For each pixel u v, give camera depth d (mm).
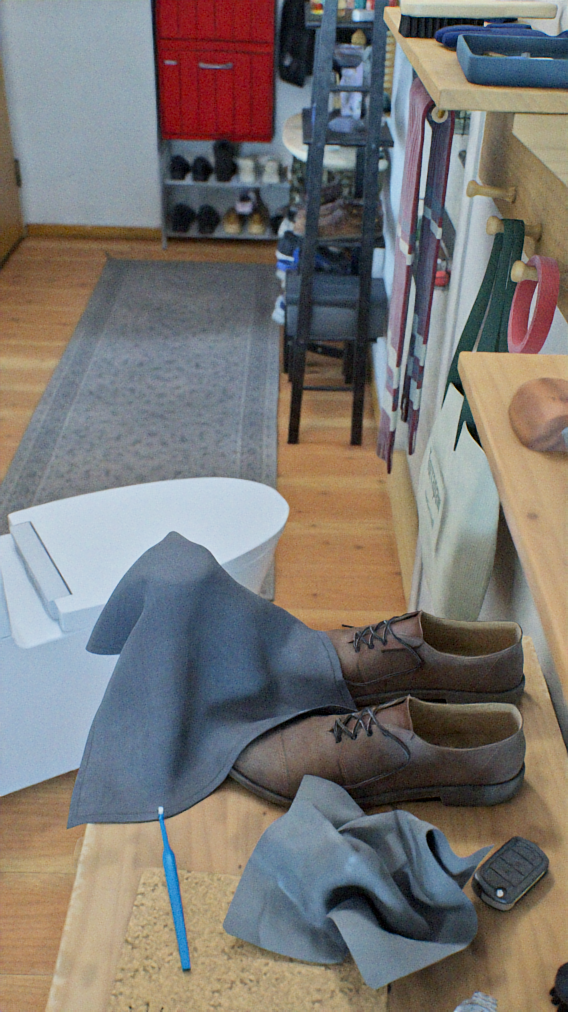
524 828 901
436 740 951
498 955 794
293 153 3133
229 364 3493
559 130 887
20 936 1604
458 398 1295
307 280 2720
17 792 1853
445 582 1272
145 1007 745
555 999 756
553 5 1138
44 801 1837
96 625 1022
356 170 2973
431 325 2520
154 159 4468
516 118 881
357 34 2638
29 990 1527
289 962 780
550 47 997
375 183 2566
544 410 690
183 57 4257
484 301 1241
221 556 1777
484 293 1233
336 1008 749
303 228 2674
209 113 4390
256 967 776
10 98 4320
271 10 4150
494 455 694
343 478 2861
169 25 4185
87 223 4640
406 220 1432
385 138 2550
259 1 4131
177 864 857
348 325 2827
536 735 1000
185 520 1872
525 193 1230
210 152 4658
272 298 4049
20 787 1859
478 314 1255
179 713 938
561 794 936
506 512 651
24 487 2756
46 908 1648
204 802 915
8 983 1535
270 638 1032
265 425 3111
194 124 4417
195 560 974
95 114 4357
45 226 4640
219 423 3112
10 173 4376
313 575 2458
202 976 768
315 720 941
